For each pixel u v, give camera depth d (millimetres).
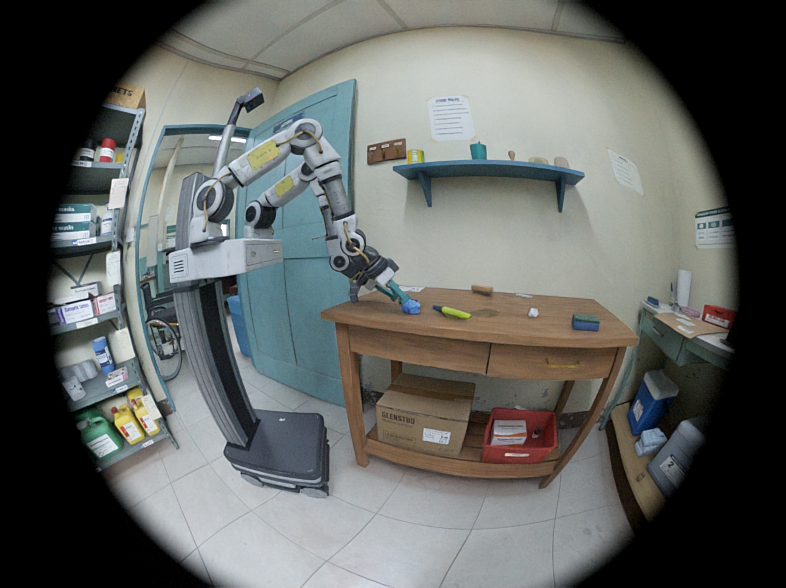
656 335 354
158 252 1552
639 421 308
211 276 411
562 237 794
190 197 440
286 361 1473
